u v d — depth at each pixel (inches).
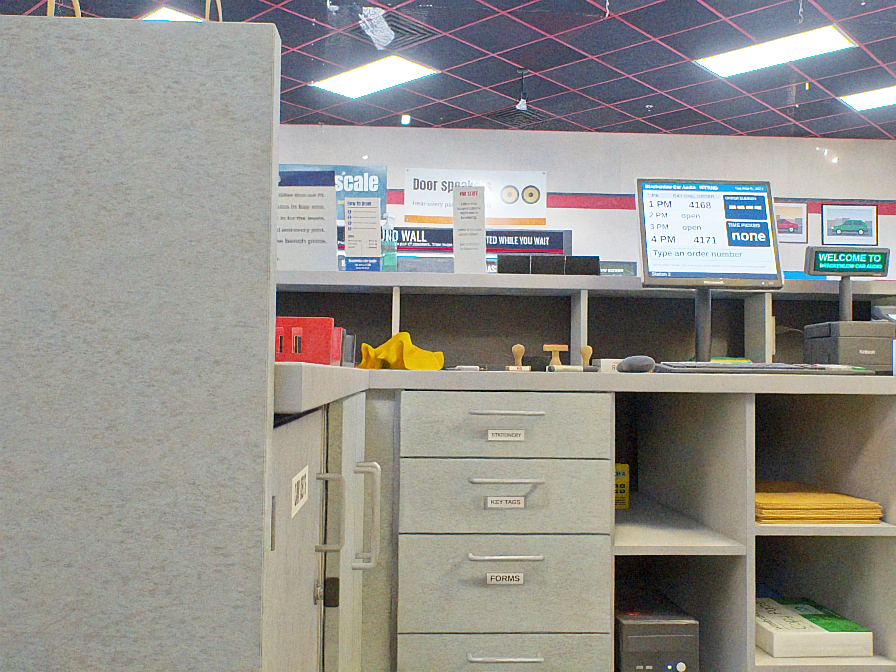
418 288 97.20
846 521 70.10
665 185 91.51
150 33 23.57
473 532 66.50
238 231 23.47
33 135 23.31
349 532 46.12
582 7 253.01
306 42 282.39
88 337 23.16
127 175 23.38
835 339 82.47
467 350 101.97
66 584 22.86
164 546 23.03
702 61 293.85
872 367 81.97
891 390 68.56
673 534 73.03
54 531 22.91
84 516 22.96
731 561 71.38
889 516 70.36
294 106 350.43
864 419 74.42
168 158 23.46
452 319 102.44
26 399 23.01
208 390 23.25
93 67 23.46
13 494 22.89
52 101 23.37
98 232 23.28
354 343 63.69
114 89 23.46
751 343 101.13
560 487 66.97
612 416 68.19
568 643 66.50
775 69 301.82
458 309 102.65
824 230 384.31
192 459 23.16
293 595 30.54
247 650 23.02
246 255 23.45
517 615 66.40
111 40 23.51
